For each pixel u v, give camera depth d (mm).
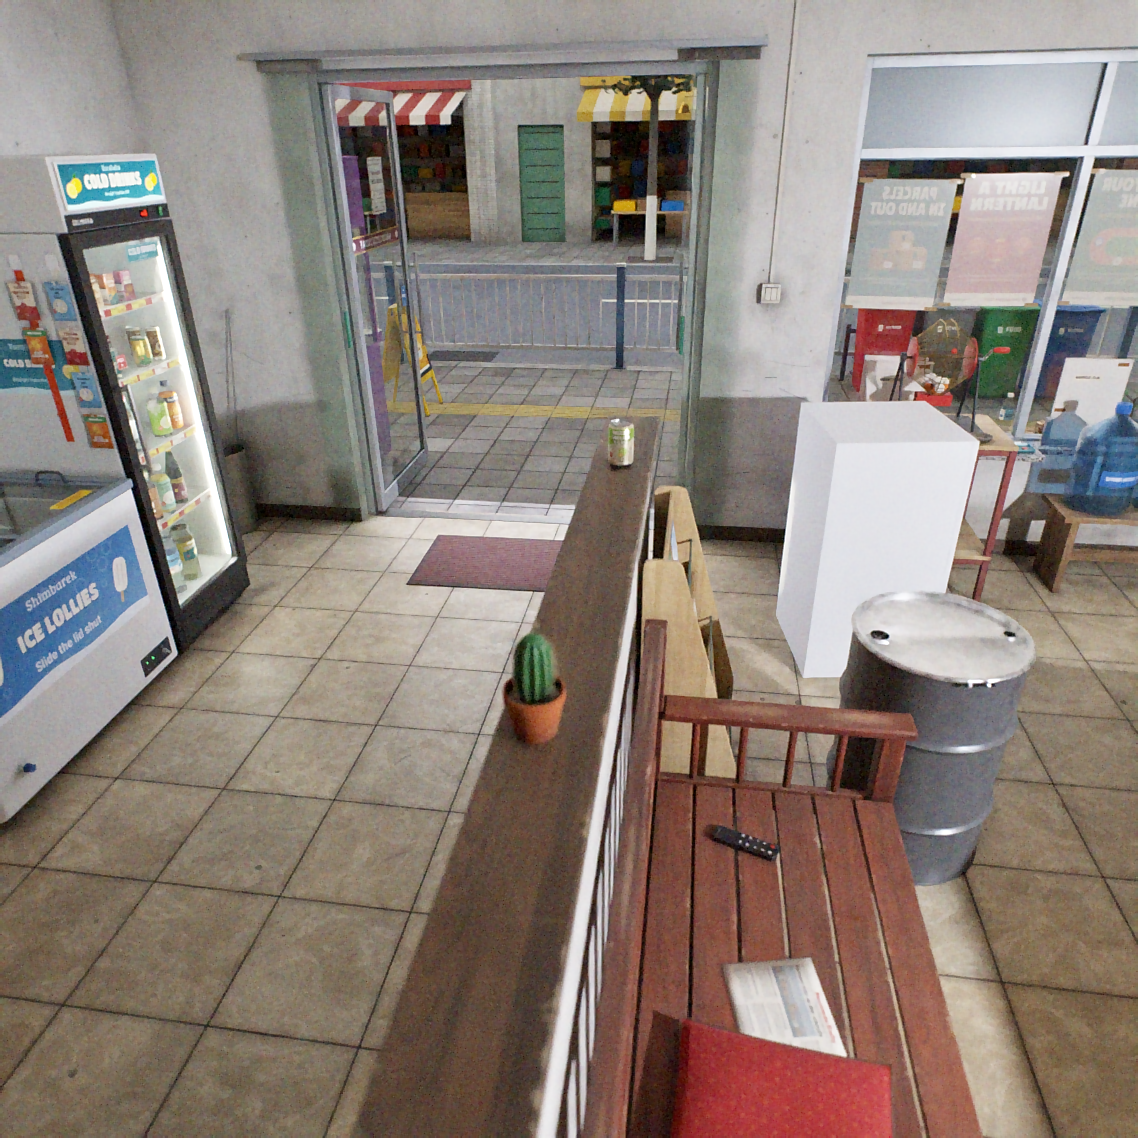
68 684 2846
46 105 3392
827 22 3359
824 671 3322
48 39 3383
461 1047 775
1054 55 3388
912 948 1805
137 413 3024
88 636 2928
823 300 3855
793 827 2124
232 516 3806
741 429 4198
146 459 3101
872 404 3275
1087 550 3928
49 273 2798
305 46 3681
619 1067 1076
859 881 1968
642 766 1588
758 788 2270
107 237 2904
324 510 4775
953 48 3338
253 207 4043
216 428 3637
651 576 2116
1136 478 3653
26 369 2981
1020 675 2118
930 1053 1598
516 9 3498
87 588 2909
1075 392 3938
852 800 2241
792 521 3467
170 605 3393
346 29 3626
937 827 2306
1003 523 4224
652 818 2186
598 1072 1069
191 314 3410
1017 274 3809
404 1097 735
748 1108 1452
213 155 3957
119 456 3104
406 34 3601
